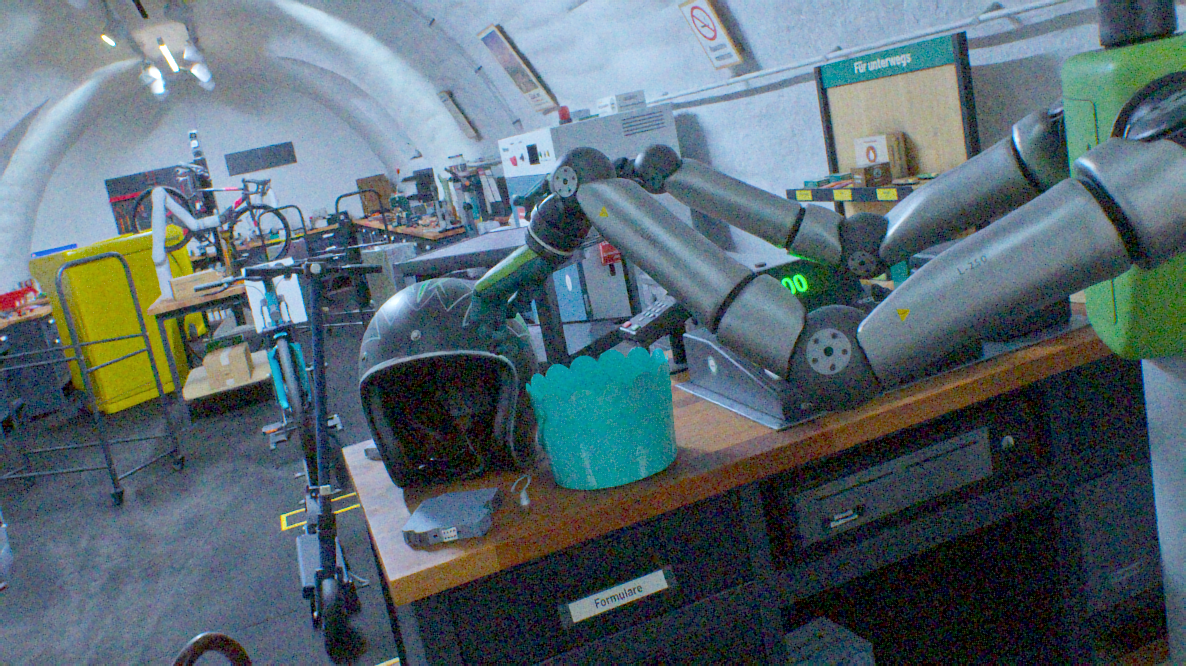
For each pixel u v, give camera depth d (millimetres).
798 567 1273
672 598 1214
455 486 1328
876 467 1287
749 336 915
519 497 1234
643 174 1457
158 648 3379
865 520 1290
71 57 9035
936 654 1544
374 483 1418
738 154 4145
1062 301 1446
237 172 13411
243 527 4448
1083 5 2264
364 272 3285
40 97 9573
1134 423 1439
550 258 1066
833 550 1298
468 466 1401
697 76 4138
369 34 7940
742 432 1294
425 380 1449
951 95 2587
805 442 1224
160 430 6905
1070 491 1409
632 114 4239
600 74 5035
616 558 1183
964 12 2611
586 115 4825
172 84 13058
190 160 13221
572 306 4422
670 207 4341
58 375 8679
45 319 8717
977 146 2544
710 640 1238
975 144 2541
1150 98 867
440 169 10314
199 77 10820
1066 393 1391
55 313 8097
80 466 6343
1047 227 816
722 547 1230
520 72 5856
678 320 1652
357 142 13917
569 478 1216
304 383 4839
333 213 13814
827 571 1285
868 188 2691
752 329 912
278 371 4825
